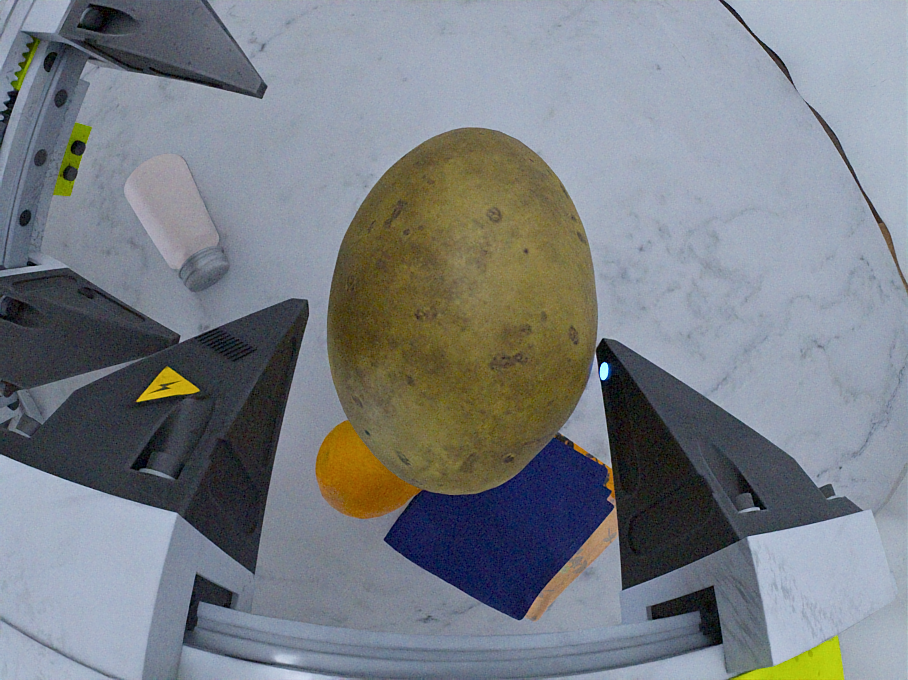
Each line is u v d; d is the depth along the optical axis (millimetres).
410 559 300
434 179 82
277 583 311
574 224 93
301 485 310
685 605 57
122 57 81
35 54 66
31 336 84
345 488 243
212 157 300
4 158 72
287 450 309
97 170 293
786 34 291
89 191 293
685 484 66
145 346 101
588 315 90
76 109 96
